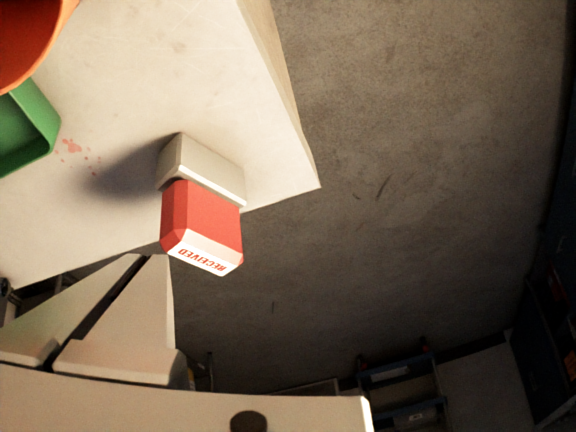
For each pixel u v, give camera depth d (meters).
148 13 0.190
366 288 2.321
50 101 0.218
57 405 0.068
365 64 1.254
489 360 3.187
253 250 1.924
